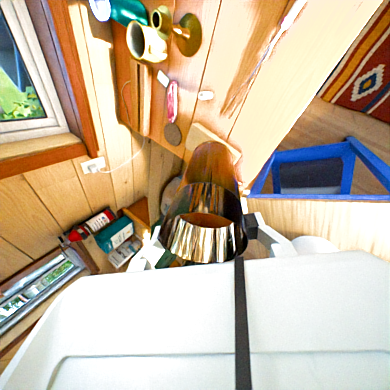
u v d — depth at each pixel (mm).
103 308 83
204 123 536
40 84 529
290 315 65
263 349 59
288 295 70
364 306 62
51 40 437
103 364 67
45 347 73
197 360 62
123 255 1401
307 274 75
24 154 525
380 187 940
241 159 535
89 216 956
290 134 1038
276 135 441
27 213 640
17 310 1059
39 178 605
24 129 561
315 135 972
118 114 735
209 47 415
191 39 415
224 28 378
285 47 342
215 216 143
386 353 54
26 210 630
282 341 59
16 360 69
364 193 996
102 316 80
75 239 853
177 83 511
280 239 101
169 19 336
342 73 782
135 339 69
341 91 815
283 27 319
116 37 539
